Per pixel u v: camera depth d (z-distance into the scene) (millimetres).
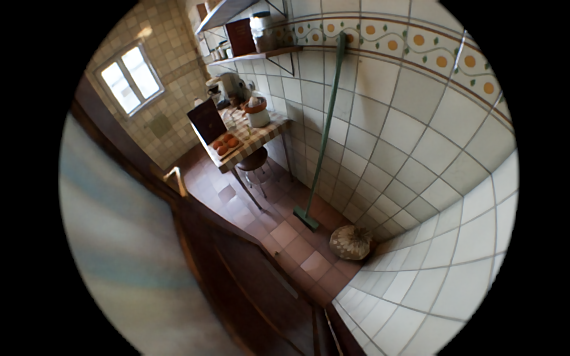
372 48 287
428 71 208
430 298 175
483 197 174
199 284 191
